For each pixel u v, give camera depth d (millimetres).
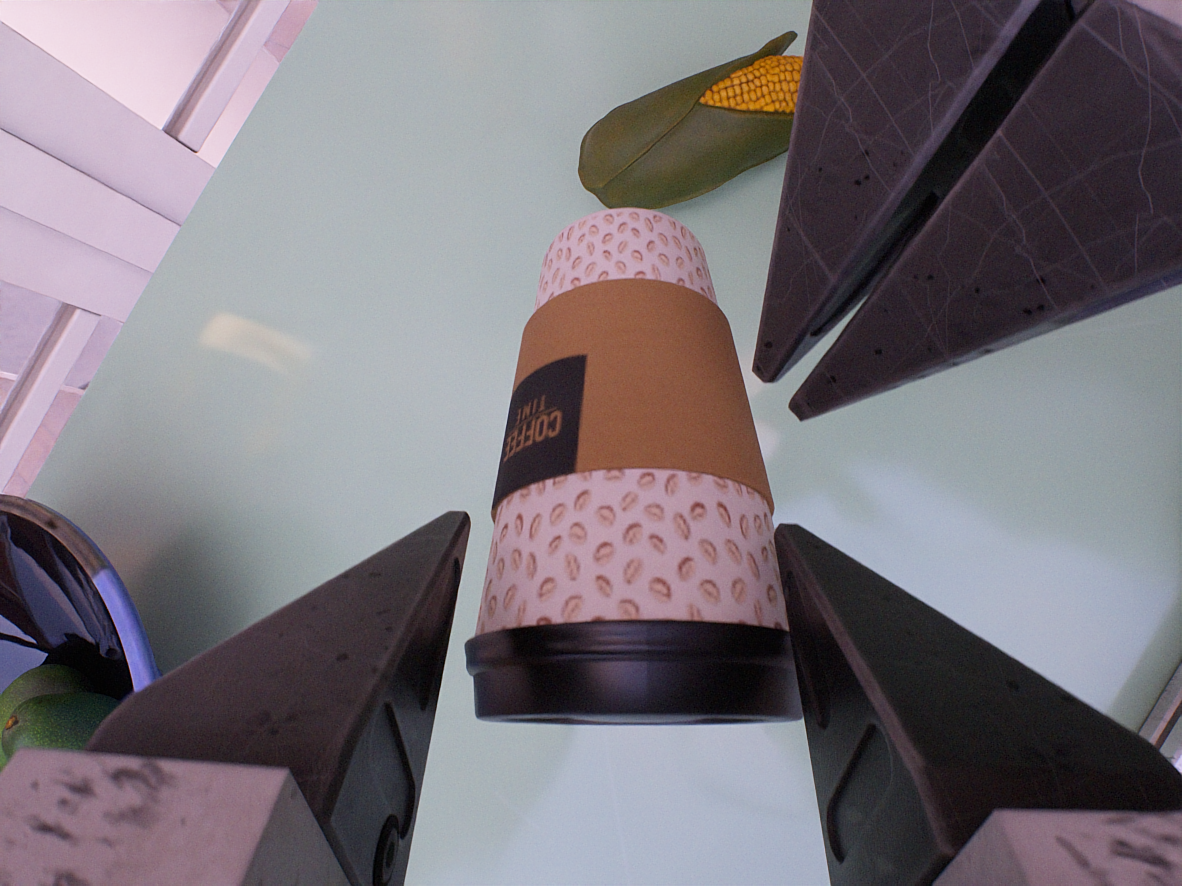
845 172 84
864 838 68
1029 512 306
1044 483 306
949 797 56
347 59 462
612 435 109
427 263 417
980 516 311
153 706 63
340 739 60
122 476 458
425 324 410
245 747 59
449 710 367
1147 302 306
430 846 358
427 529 104
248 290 453
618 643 90
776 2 381
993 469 313
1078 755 59
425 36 446
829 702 82
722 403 118
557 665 93
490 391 391
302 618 79
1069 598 296
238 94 1092
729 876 316
